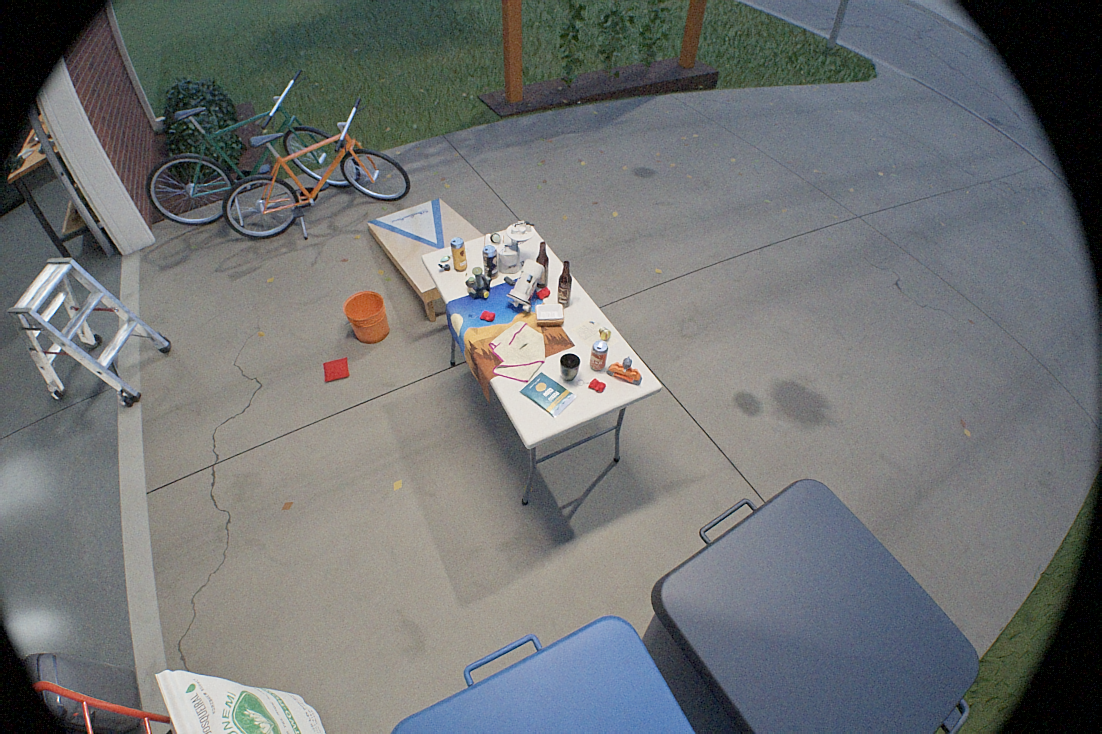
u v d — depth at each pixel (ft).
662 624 4.295
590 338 6.982
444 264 7.940
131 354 10.077
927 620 3.801
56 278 7.910
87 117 9.931
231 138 14.382
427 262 7.971
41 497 8.010
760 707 3.490
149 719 4.380
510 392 6.420
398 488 8.259
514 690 3.596
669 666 4.730
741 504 4.550
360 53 20.563
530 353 6.717
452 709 3.514
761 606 3.939
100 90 11.308
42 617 6.729
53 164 9.930
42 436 8.800
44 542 7.502
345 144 10.771
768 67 22.769
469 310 7.305
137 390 9.492
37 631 6.578
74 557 7.388
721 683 3.602
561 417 6.188
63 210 13.808
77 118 9.416
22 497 7.984
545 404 6.259
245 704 4.772
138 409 9.211
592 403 6.316
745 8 31.025
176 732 4.352
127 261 12.027
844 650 3.704
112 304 8.968
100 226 11.596
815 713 3.442
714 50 23.562
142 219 11.960
